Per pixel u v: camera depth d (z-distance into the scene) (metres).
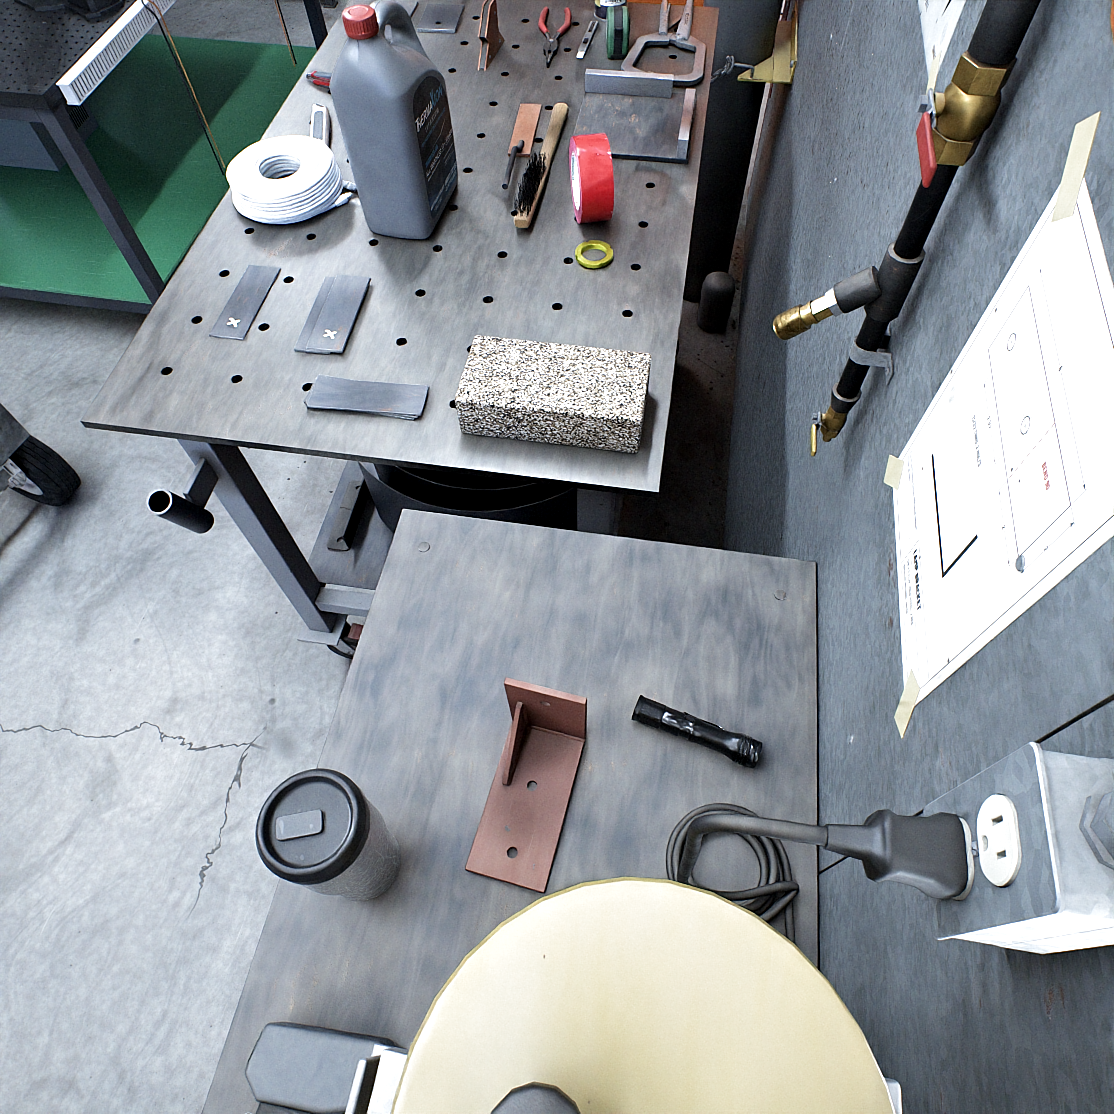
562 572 0.869
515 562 0.877
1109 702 0.318
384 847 0.628
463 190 1.243
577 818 0.729
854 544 0.732
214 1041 1.407
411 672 0.809
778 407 1.320
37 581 1.922
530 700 0.706
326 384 1.013
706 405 2.184
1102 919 0.256
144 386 1.030
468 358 0.958
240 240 1.187
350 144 1.055
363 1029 0.643
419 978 0.662
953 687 0.469
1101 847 0.259
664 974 0.234
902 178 0.734
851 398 0.745
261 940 0.680
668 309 1.090
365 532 1.621
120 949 1.488
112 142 2.513
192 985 1.454
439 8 1.548
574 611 0.843
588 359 0.953
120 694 1.761
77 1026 1.423
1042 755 0.277
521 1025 0.228
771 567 0.867
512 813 0.726
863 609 0.675
